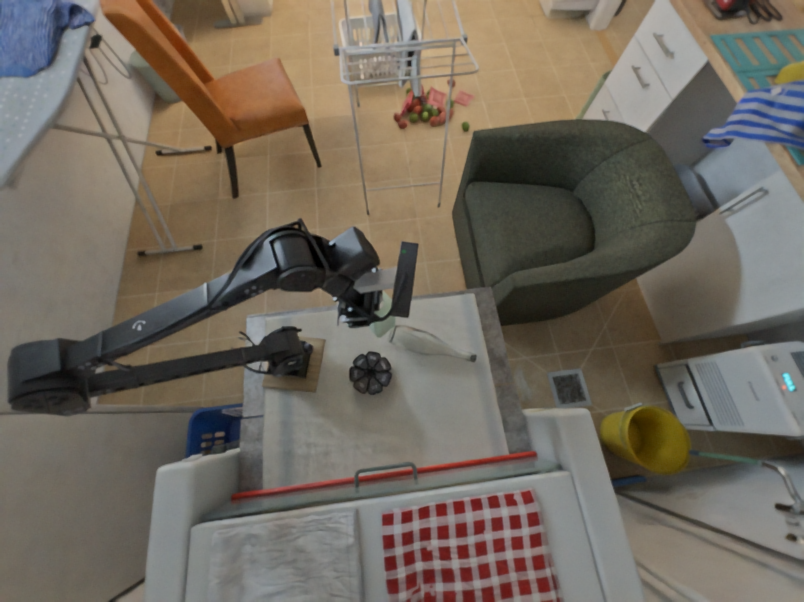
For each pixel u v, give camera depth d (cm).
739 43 128.3
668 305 165.5
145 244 197.8
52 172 156.4
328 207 207.4
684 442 139.2
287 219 204.2
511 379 89.4
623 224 131.3
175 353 174.9
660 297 169.8
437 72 250.6
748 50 126.8
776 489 120.0
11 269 134.2
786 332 160.8
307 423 85.1
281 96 174.2
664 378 165.8
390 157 221.6
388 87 244.8
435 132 229.4
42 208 149.8
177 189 211.9
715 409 140.6
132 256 195.0
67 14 128.0
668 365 162.5
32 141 110.6
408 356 91.4
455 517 61.1
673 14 144.1
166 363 58.6
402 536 59.2
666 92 152.3
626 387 169.4
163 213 205.5
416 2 280.9
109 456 105.3
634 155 132.9
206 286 42.3
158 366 57.7
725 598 67.5
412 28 128.8
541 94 242.8
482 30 268.2
